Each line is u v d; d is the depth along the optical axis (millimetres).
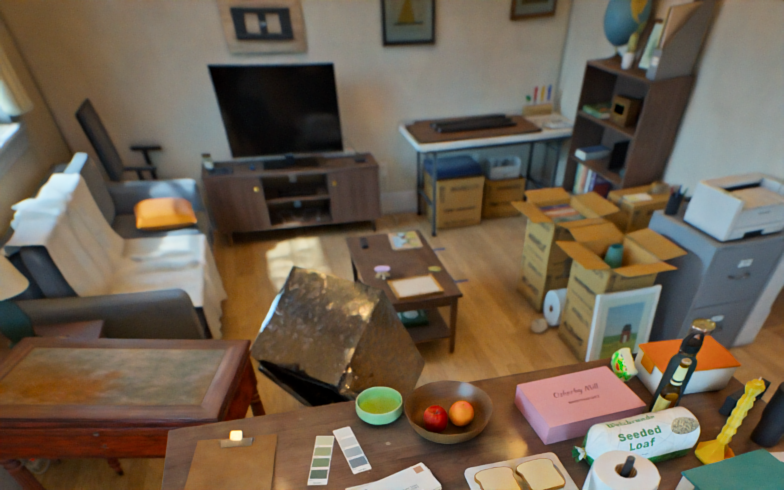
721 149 3304
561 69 4802
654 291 3009
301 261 4485
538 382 1534
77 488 2596
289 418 1536
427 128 4500
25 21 3861
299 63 4058
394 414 1470
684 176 3607
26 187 3450
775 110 2962
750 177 2941
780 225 2885
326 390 2918
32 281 2724
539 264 3644
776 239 2895
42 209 2896
